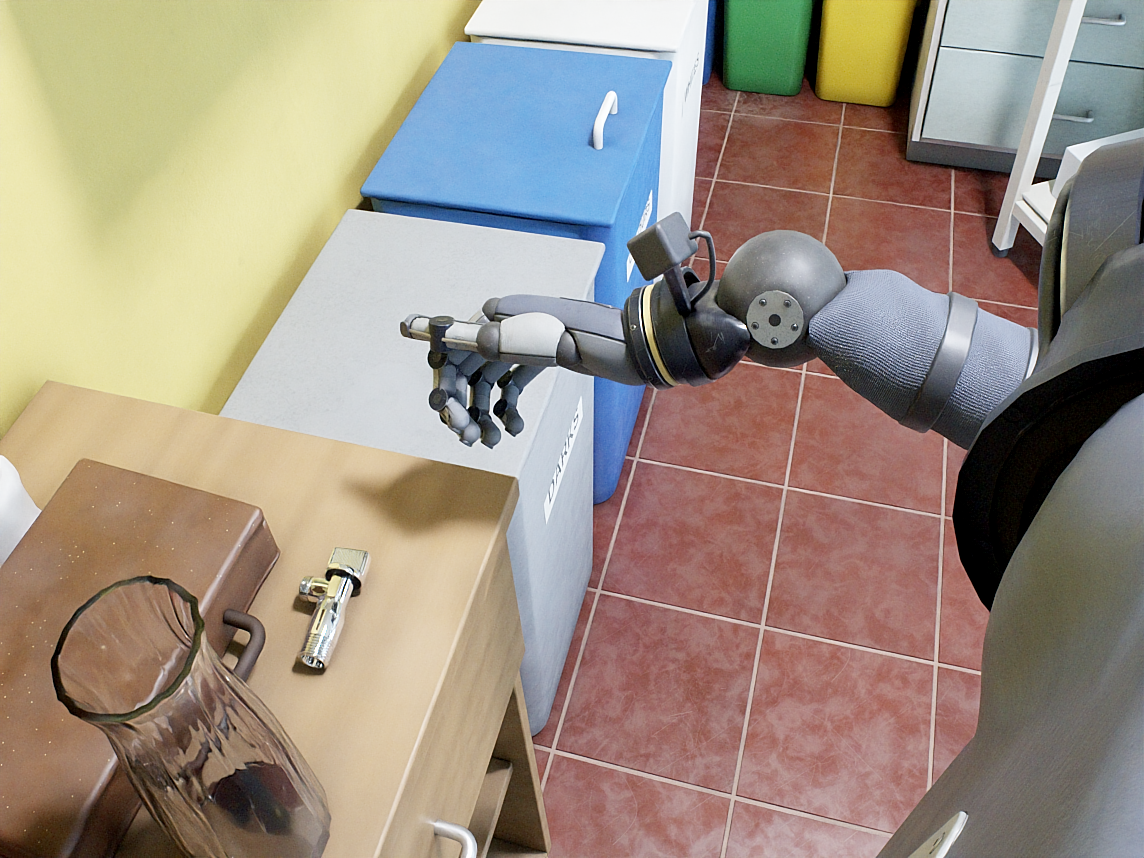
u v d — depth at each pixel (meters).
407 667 0.633
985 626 1.460
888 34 2.202
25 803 0.537
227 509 0.660
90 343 0.892
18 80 0.762
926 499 1.614
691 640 1.484
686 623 1.503
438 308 1.129
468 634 0.665
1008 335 0.523
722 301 0.561
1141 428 0.184
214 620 0.624
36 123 0.788
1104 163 0.261
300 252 1.238
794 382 1.798
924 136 2.071
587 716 1.419
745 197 2.149
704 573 1.557
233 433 0.772
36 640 0.604
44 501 0.741
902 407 0.539
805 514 1.614
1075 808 0.114
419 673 0.630
